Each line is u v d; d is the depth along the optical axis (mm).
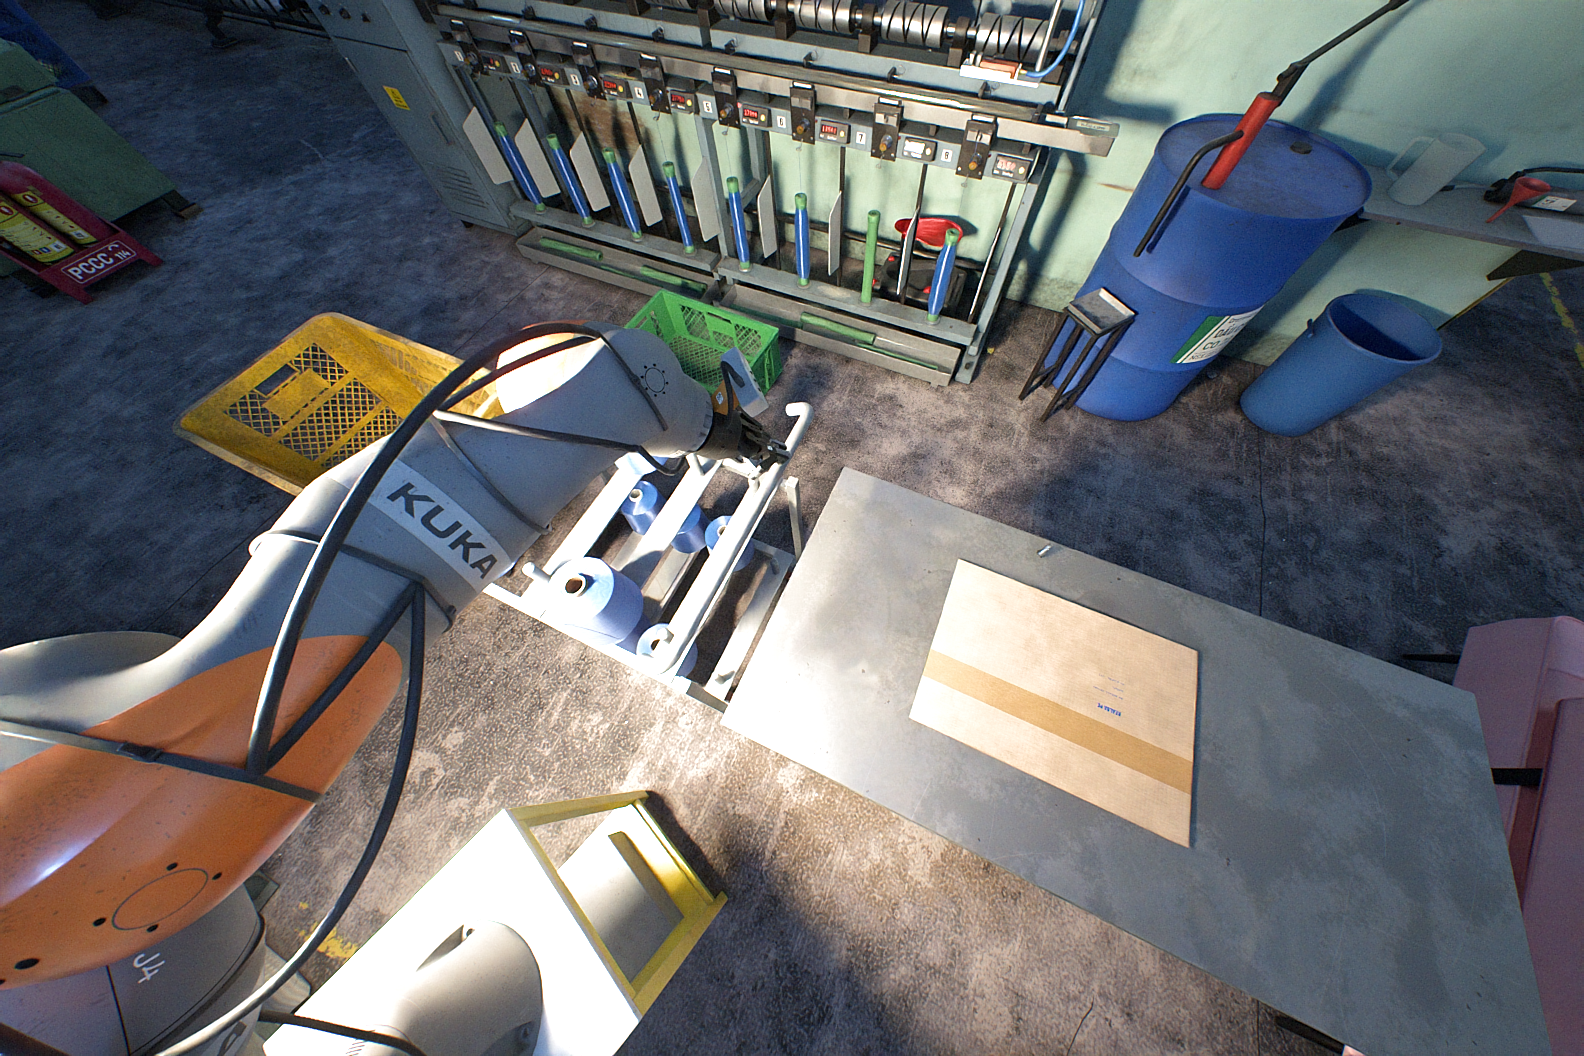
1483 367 2182
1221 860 682
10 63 2328
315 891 1312
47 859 205
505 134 2173
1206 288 1516
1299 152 1480
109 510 1914
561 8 1832
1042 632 838
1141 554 1760
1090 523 1825
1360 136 1526
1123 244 1647
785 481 1173
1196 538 1788
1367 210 1443
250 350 2348
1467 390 2117
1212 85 1569
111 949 223
